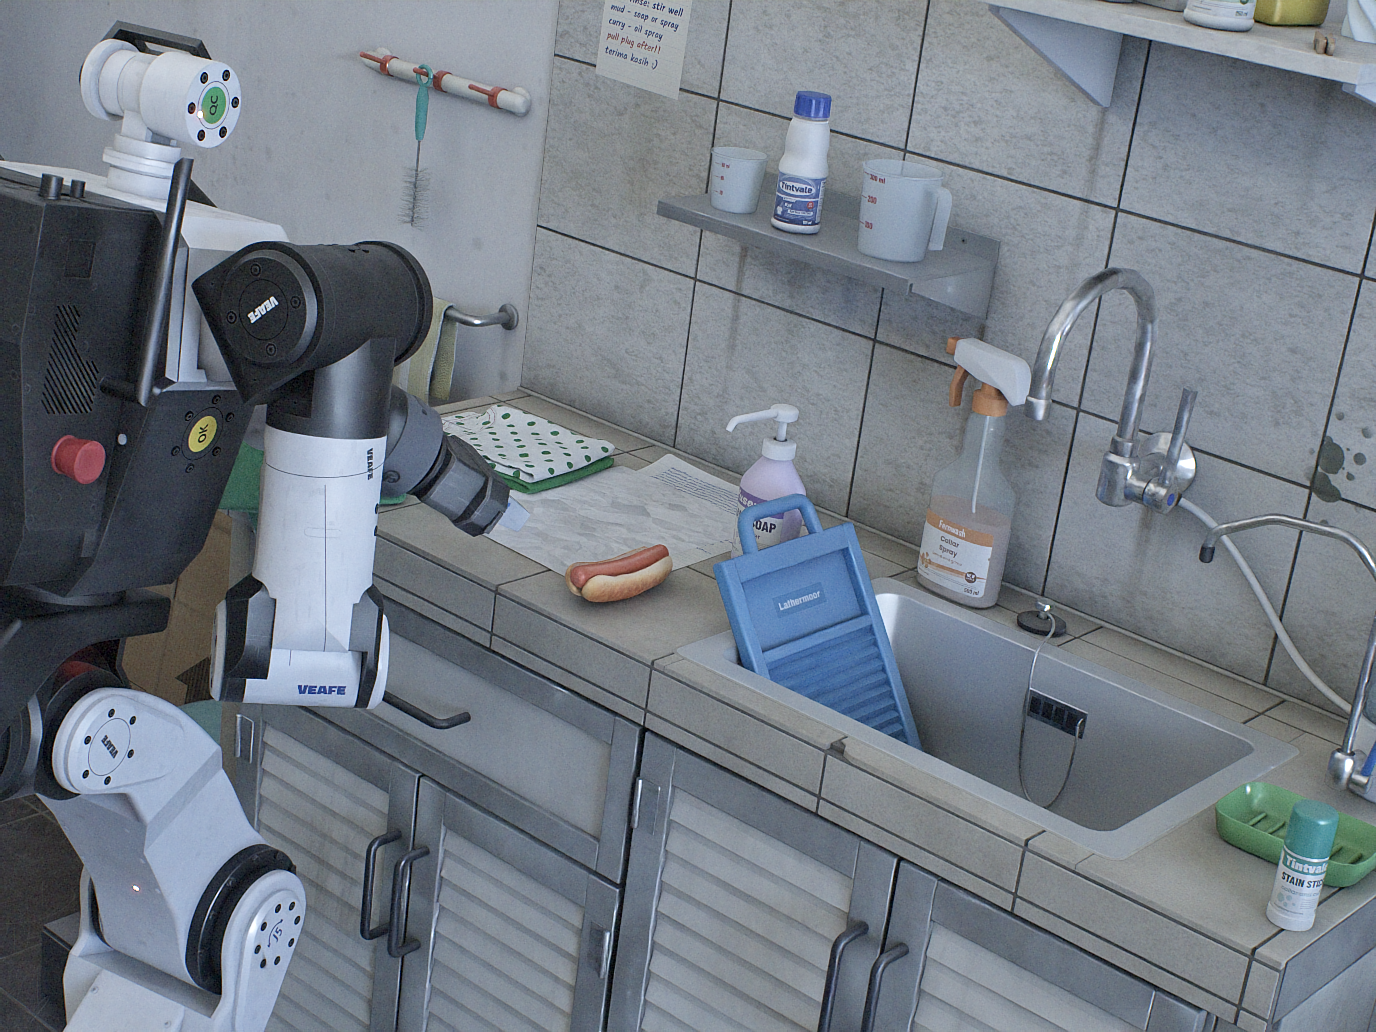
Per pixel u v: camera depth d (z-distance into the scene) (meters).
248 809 2.450
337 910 2.387
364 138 2.794
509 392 2.668
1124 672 2.098
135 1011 2.039
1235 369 2.057
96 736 1.750
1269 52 1.724
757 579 2.075
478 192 2.679
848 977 1.914
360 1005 2.393
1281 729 2.019
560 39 2.533
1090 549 2.198
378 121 2.771
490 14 2.609
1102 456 2.168
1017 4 1.862
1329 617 2.042
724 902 2.002
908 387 2.305
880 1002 1.895
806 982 1.954
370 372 1.623
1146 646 2.165
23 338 1.540
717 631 2.070
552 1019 2.189
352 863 2.354
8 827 3.238
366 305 1.599
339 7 2.779
